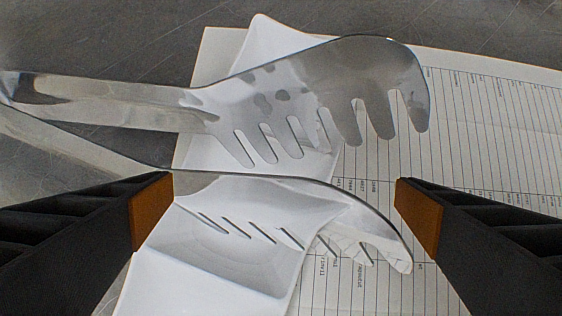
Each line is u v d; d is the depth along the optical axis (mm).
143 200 75
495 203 70
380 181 258
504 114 281
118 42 312
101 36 316
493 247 50
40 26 325
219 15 323
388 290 229
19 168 264
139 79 296
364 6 329
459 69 299
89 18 326
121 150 270
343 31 316
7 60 308
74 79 128
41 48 313
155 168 104
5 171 263
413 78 100
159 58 304
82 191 72
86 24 323
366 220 71
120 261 65
